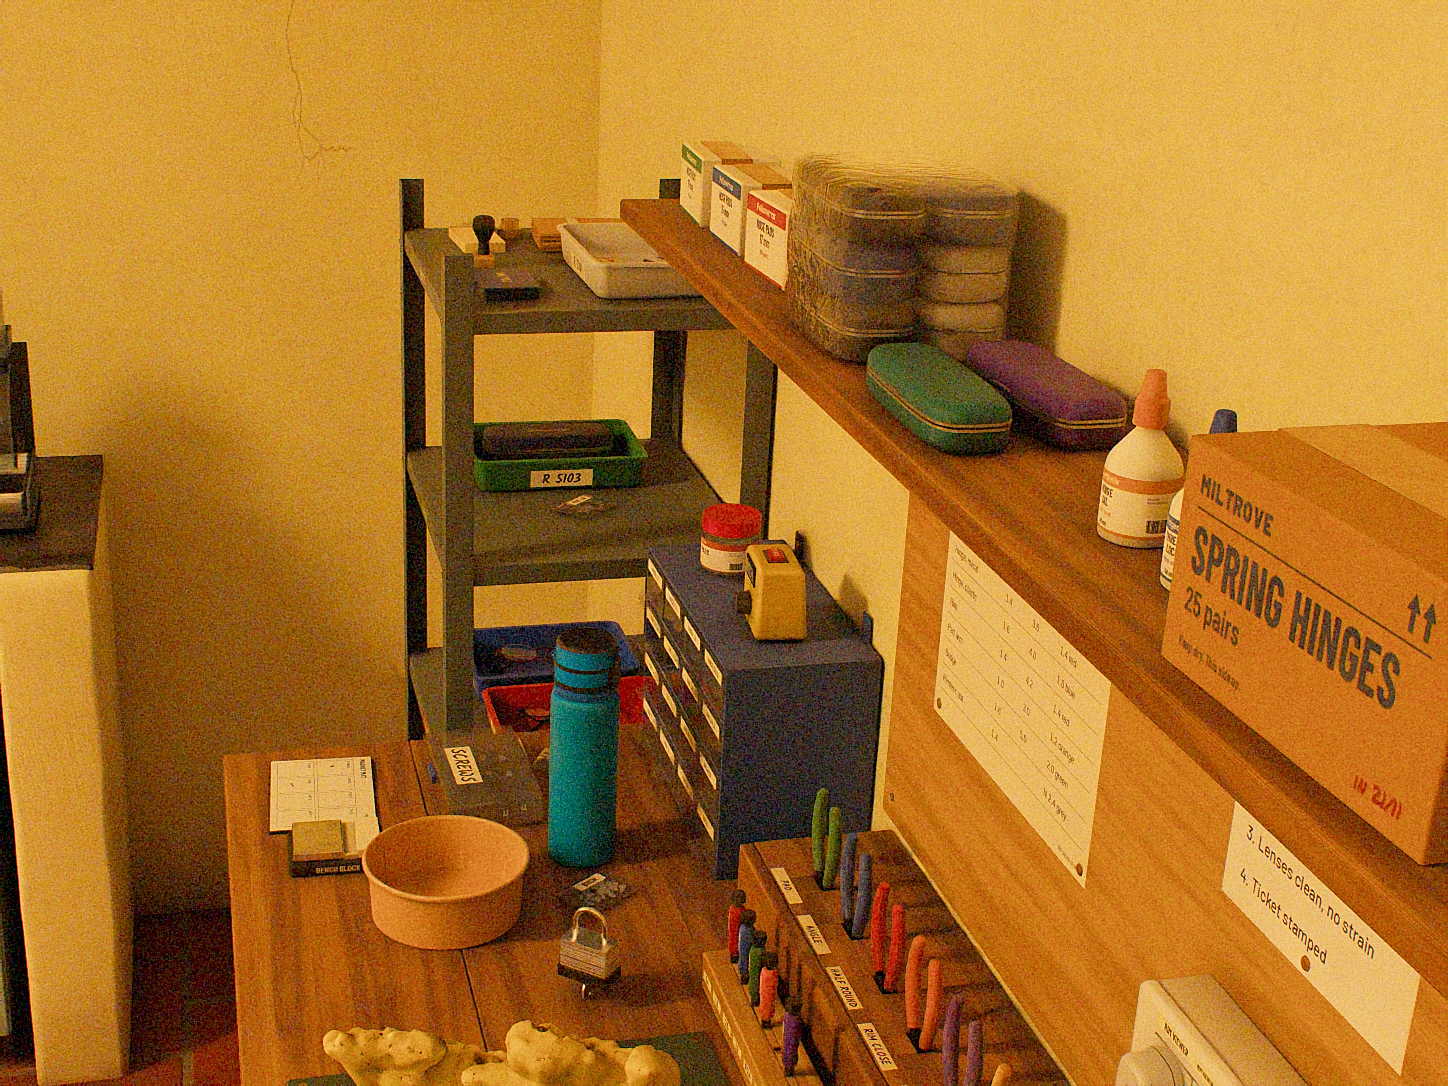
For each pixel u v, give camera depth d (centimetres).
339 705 314.6
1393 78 99.5
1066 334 138.5
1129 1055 114.7
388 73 281.4
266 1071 152.3
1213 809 118.5
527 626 252.2
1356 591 75.7
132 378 287.4
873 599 181.6
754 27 210.3
